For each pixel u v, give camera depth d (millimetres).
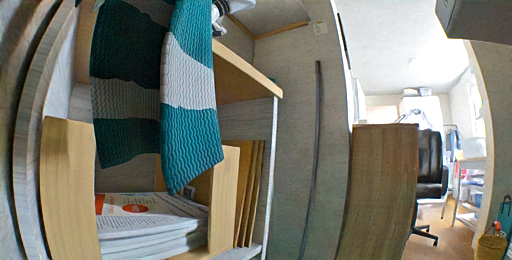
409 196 577
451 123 2253
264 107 488
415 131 604
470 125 1506
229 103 573
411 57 1820
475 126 1373
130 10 97
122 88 106
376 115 5086
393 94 3256
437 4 137
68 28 113
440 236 799
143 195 402
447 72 1705
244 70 342
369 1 1205
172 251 267
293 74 999
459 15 92
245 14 978
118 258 186
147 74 141
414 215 1009
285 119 992
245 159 460
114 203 289
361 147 766
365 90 3403
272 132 461
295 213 870
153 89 150
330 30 878
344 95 805
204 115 102
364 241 664
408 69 2145
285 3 848
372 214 674
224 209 346
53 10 81
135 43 113
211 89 112
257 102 505
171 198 428
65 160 126
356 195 743
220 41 934
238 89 443
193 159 86
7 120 55
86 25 157
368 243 649
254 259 429
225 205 349
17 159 64
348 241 713
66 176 126
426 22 1081
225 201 349
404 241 537
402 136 644
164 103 59
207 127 103
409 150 613
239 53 1081
